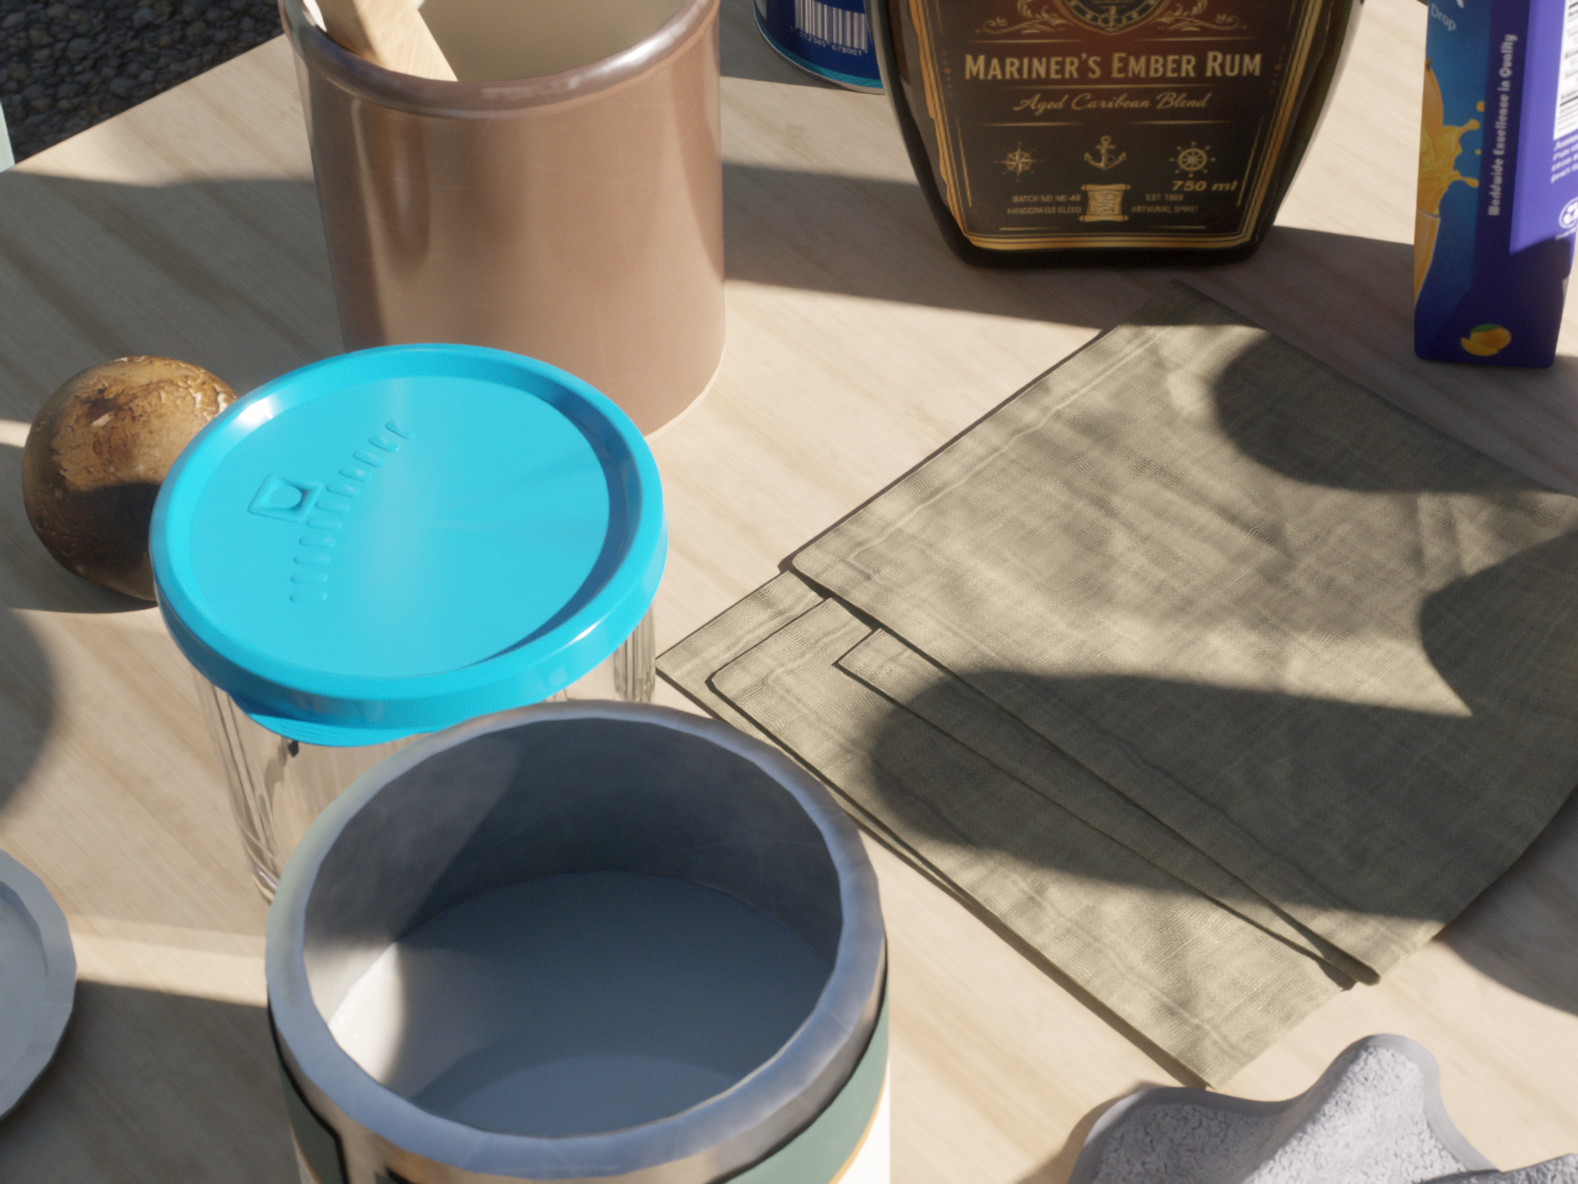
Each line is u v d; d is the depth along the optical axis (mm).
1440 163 833
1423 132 834
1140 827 760
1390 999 729
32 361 883
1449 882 744
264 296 899
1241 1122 704
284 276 905
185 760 785
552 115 765
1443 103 822
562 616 686
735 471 848
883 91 953
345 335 851
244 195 929
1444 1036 722
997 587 812
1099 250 890
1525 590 804
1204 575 813
